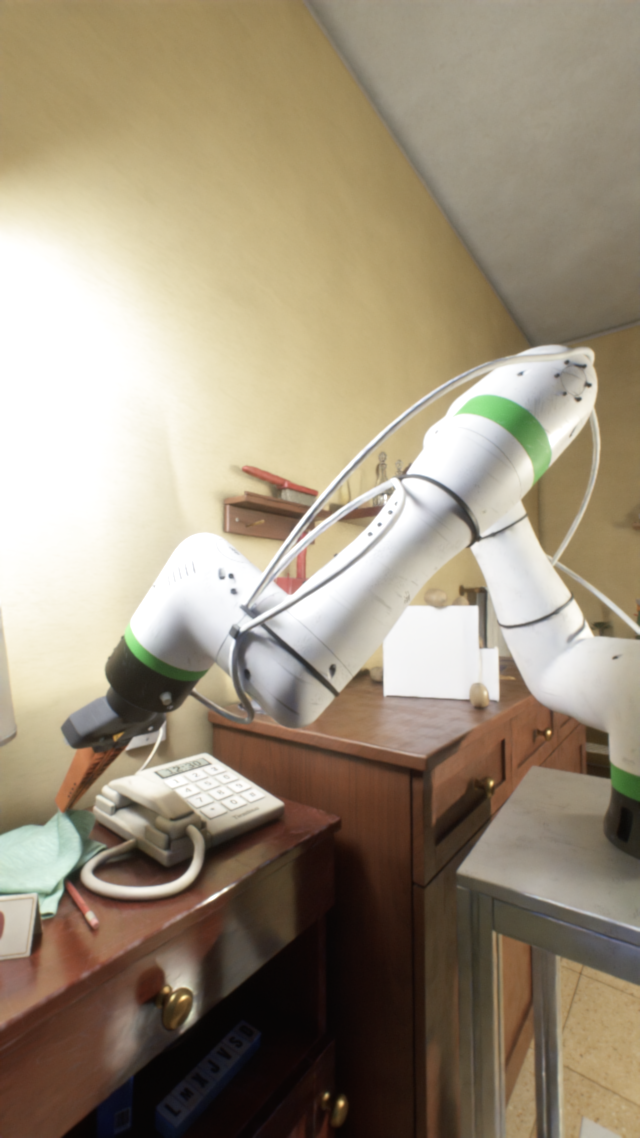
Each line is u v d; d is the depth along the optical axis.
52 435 0.770
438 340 1.966
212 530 1.019
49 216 0.776
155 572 0.909
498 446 0.508
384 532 0.422
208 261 1.031
